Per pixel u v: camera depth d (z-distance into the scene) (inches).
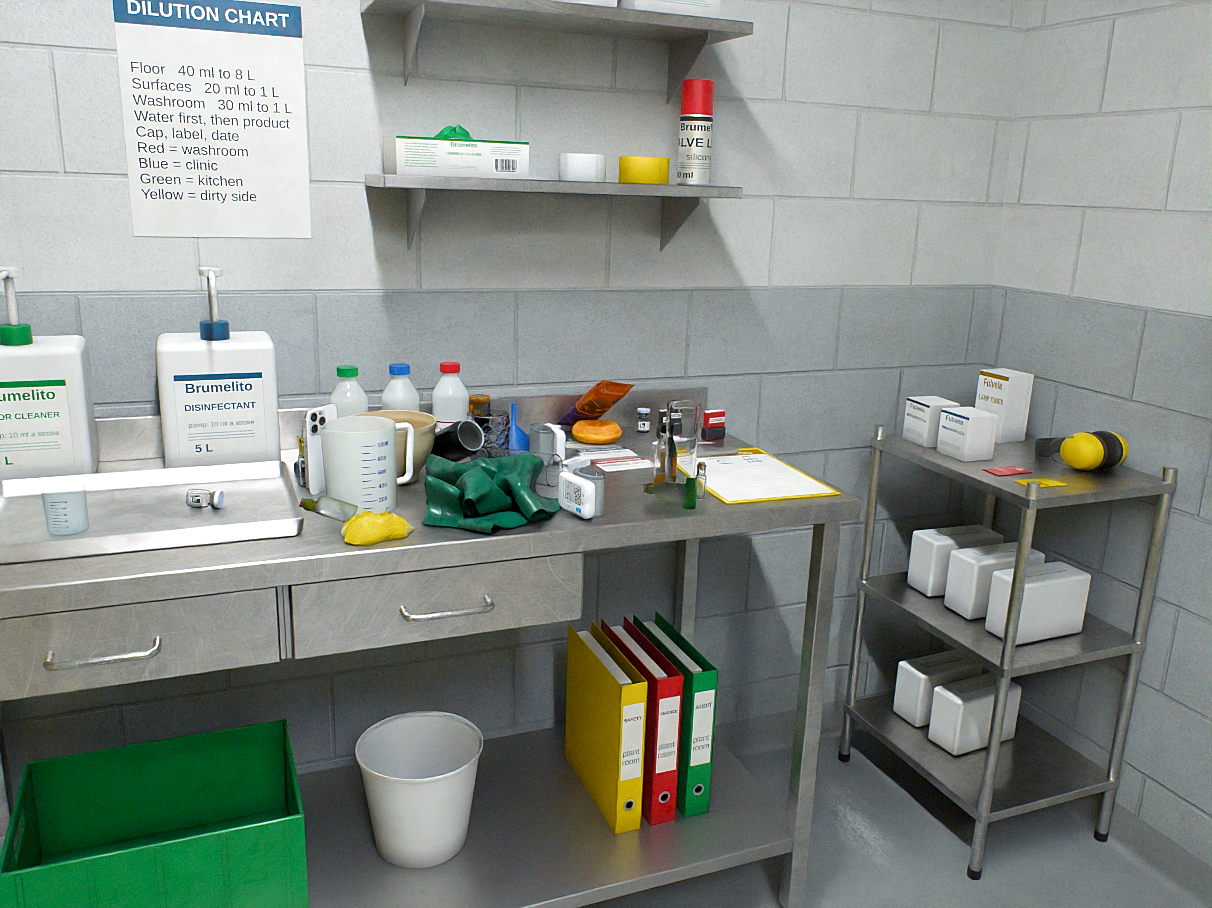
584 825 76.16
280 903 64.66
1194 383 78.59
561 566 60.92
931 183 92.08
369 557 55.53
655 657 78.27
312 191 71.65
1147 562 82.39
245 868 63.08
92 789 70.33
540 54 75.39
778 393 91.50
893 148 89.54
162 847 60.62
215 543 55.49
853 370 94.10
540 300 80.38
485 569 58.99
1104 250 85.50
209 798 73.84
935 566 90.66
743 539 94.19
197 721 78.35
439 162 68.15
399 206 74.25
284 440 74.69
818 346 91.88
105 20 64.21
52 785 69.19
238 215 70.11
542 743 87.06
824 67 84.83
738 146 83.63
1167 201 79.67
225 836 61.95
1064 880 83.70
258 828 62.73
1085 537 89.46
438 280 76.79
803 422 93.41
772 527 65.74
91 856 59.19
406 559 56.41
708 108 76.26
